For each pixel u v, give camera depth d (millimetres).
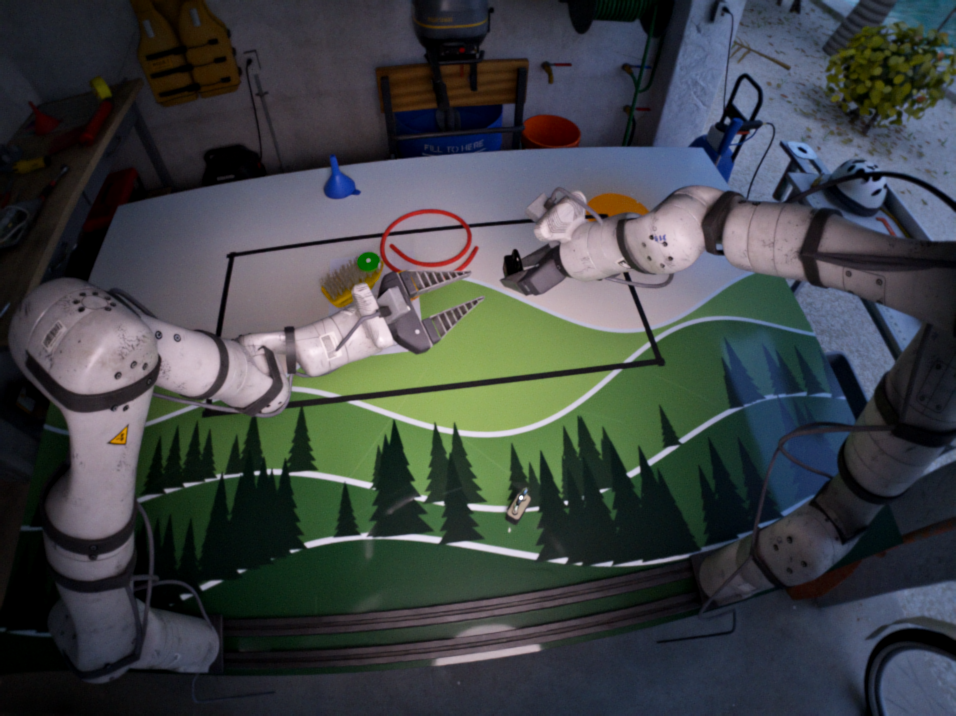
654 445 986
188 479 936
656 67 2307
